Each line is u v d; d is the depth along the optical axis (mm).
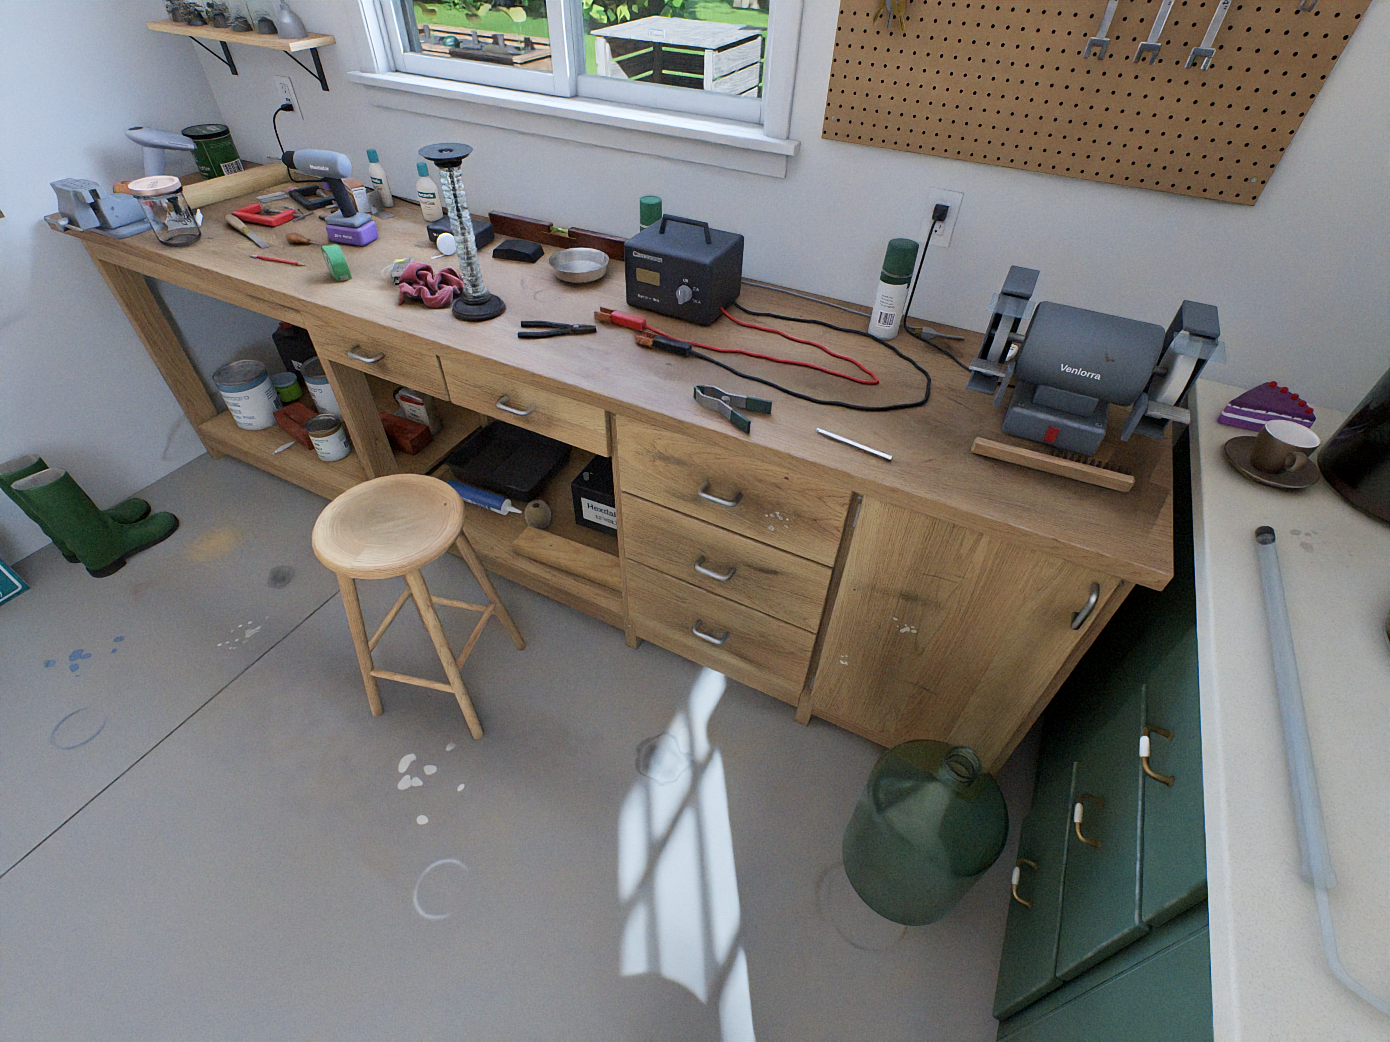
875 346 1480
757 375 1384
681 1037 1316
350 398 1885
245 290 1678
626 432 1393
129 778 1665
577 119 1645
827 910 1484
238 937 1423
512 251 1747
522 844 1571
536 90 1744
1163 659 1128
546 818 1616
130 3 1962
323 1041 1300
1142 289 1353
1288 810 735
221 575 2147
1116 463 1196
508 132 1800
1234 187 1176
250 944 1415
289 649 1949
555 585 1957
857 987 1382
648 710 1831
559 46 1646
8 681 1855
